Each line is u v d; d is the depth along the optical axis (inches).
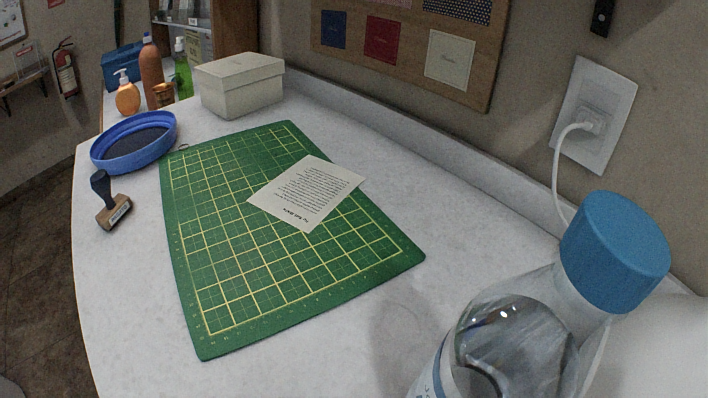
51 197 61.61
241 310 9.90
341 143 19.16
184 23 33.57
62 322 35.78
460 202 15.46
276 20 24.93
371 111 20.23
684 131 7.31
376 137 20.04
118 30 65.09
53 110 61.10
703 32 5.02
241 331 9.27
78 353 32.64
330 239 12.88
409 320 10.25
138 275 10.37
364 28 17.85
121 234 11.90
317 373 8.54
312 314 10.11
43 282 40.61
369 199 15.02
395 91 18.91
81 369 30.69
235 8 24.34
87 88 68.18
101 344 7.62
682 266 8.66
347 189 15.47
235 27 25.56
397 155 18.49
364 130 20.70
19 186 58.62
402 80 18.12
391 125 19.45
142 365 7.55
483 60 13.36
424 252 12.76
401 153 18.70
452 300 10.95
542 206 13.78
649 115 8.47
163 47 57.22
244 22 25.89
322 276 11.40
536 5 10.33
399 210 14.70
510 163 15.07
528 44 11.59
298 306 10.30
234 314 9.73
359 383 8.38
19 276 39.17
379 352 9.26
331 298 10.68
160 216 13.14
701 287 7.80
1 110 44.62
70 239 51.54
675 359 3.65
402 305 10.73
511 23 11.69
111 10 61.00
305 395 7.92
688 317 3.97
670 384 3.45
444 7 13.39
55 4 44.74
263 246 12.28
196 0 36.15
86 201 13.33
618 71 8.88
